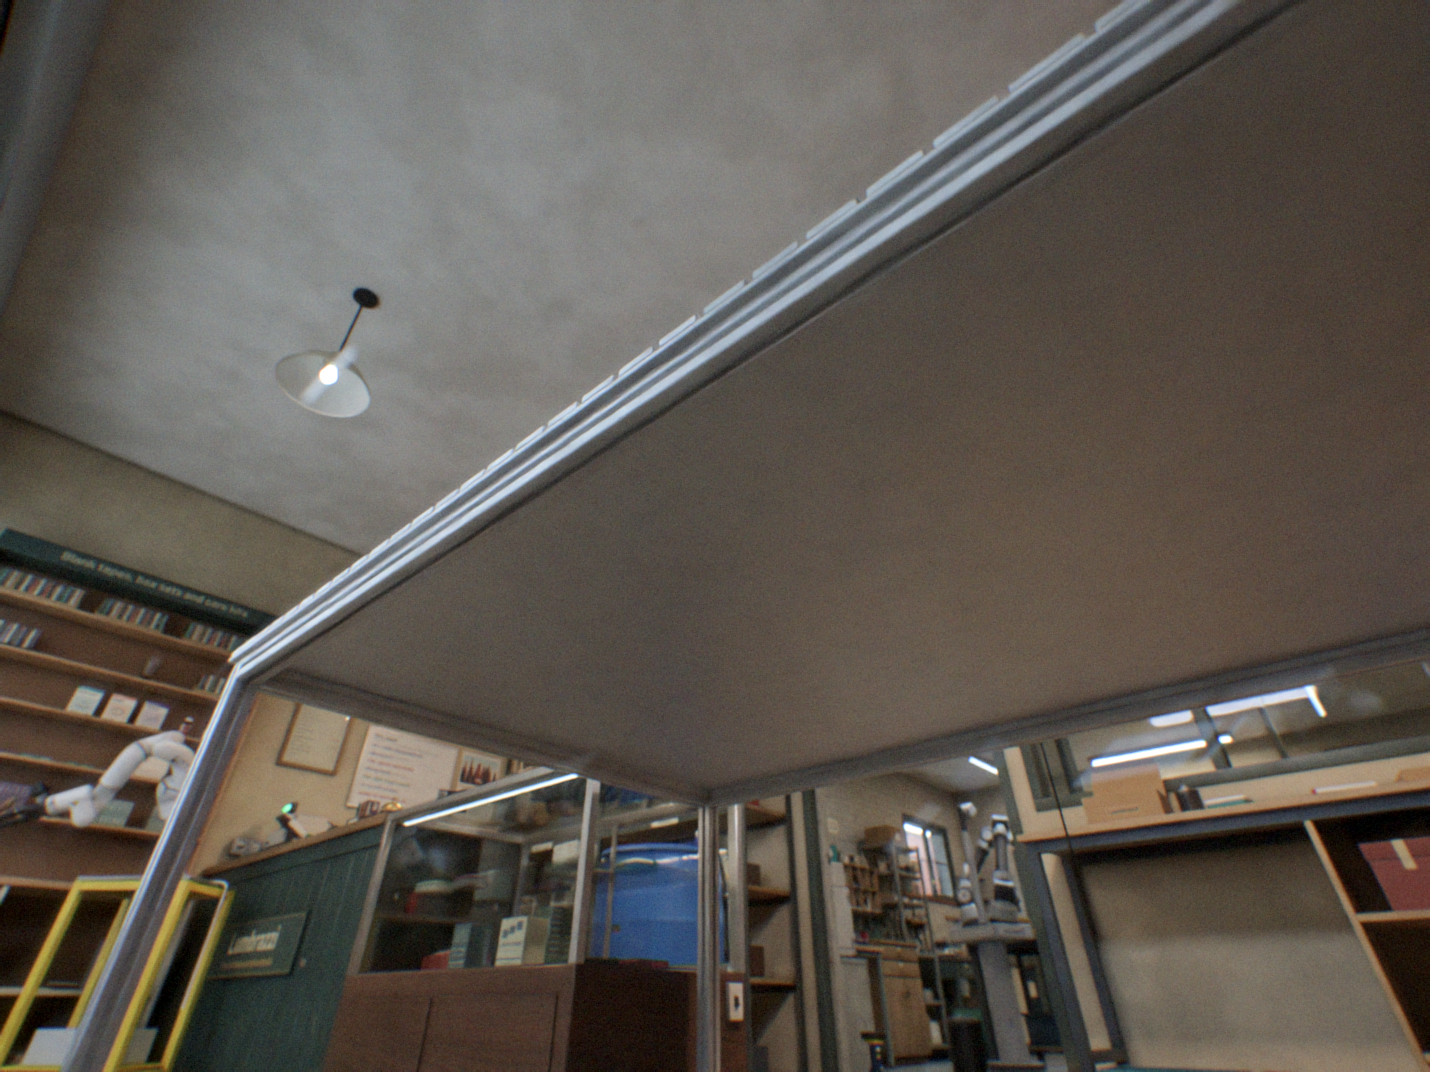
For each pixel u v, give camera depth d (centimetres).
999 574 99.4
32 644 325.3
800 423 74.0
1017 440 76.1
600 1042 154.1
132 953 98.7
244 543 424.1
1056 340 64.8
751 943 347.7
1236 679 126.8
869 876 736.2
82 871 315.3
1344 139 49.8
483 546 93.8
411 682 132.8
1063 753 378.3
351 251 285.8
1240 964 226.9
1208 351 65.8
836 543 93.0
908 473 80.8
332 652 121.8
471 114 242.0
